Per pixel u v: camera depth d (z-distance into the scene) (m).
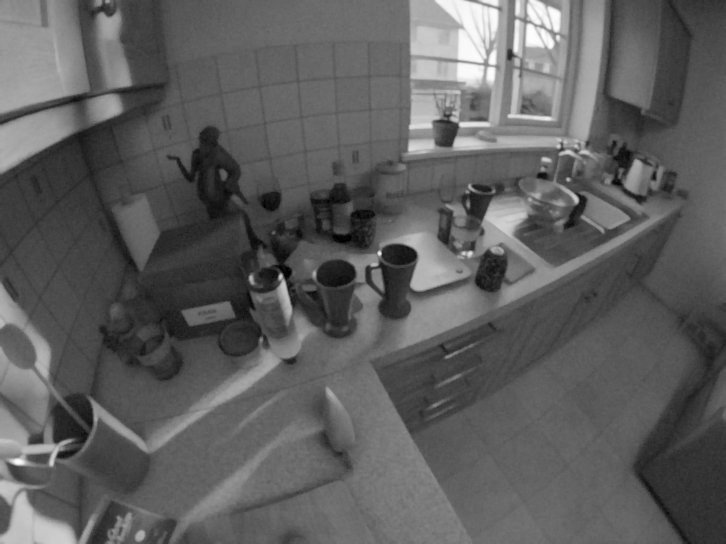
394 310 0.619
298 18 0.635
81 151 0.572
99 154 0.612
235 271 0.518
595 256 0.770
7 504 0.114
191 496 0.324
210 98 0.675
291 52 0.683
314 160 0.904
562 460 0.999
